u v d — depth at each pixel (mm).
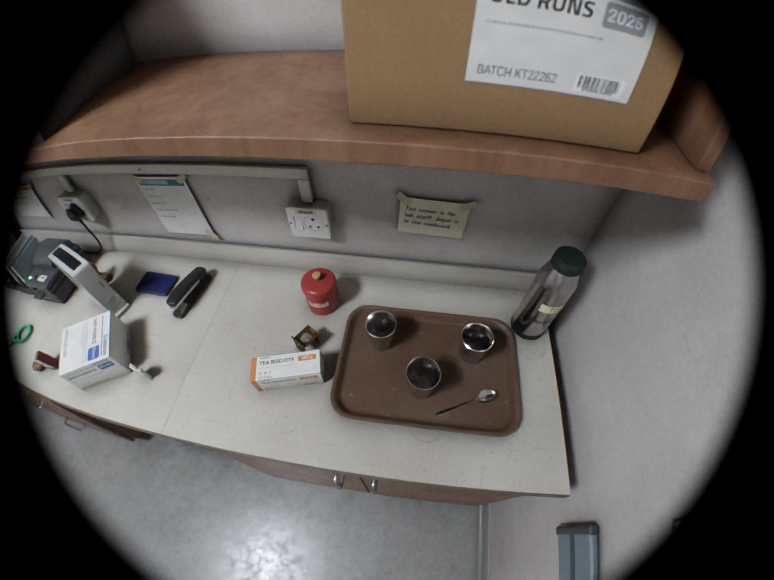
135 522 1232
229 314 841
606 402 600
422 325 815
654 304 499
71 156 359
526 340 792
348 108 355
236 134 326
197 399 705
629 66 244
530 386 722
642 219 547
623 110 275
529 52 254
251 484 1364
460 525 1271
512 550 923
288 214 737
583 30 232
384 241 822
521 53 256
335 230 814
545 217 698
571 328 786
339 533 1257
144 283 887
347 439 659
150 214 851
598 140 303
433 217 729
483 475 615
